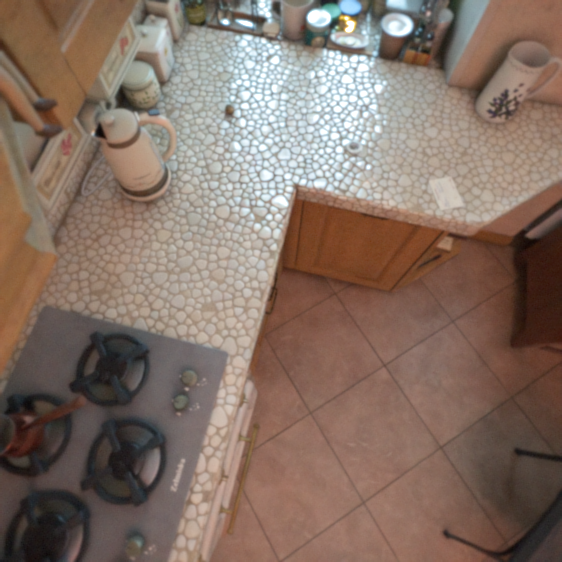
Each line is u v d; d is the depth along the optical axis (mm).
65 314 1012
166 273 1058
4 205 317
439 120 1231
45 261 386
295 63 1317
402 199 1132
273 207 1126
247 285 1044
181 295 1035
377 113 1242
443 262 1867
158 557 827
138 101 1217
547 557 1209
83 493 870
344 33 1348
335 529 1622
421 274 1845
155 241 1092
